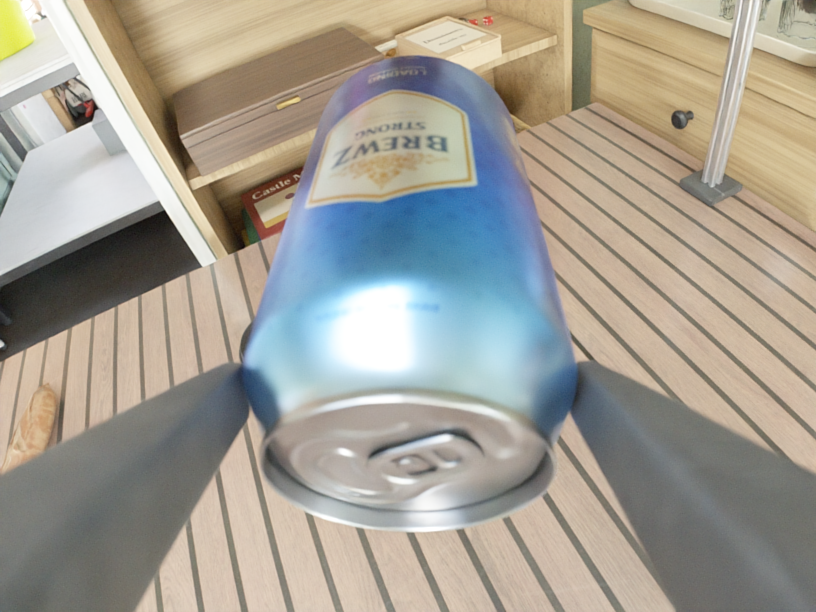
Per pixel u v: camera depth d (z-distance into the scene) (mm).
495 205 97
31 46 1833
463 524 105
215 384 89
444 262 79
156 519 63
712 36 722
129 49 803
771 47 644
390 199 91
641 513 67
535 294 85
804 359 466
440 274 77
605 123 815
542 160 776
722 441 64
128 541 56
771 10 751
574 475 443
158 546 63
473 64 889
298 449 88
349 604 406
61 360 688
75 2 580
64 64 1506
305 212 102
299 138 858
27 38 1852
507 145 124
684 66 744
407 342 74
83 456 61
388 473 92
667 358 502
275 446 89
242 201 1170
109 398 619
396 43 1040
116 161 2290
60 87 3658
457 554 418
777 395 449
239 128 794
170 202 1103
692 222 624
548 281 94
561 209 689
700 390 471
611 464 79
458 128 113
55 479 56
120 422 72
